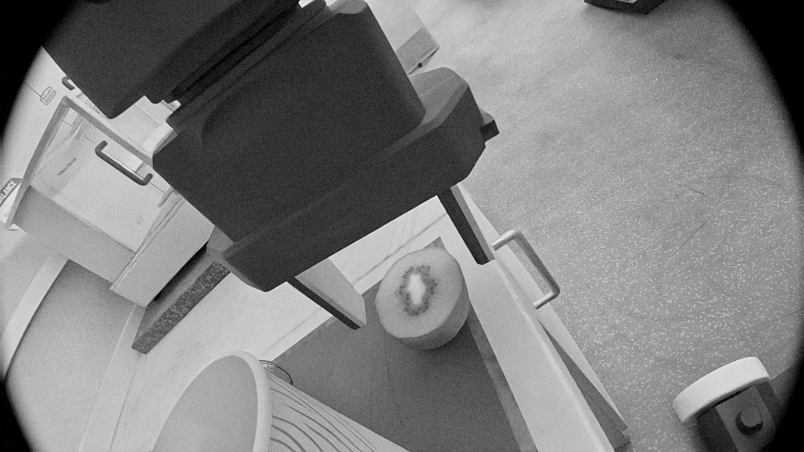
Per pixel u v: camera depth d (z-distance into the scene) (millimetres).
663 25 1429
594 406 586
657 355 848
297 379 279
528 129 1643
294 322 328
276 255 132
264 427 93
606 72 1510
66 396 476
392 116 109
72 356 518
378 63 99
